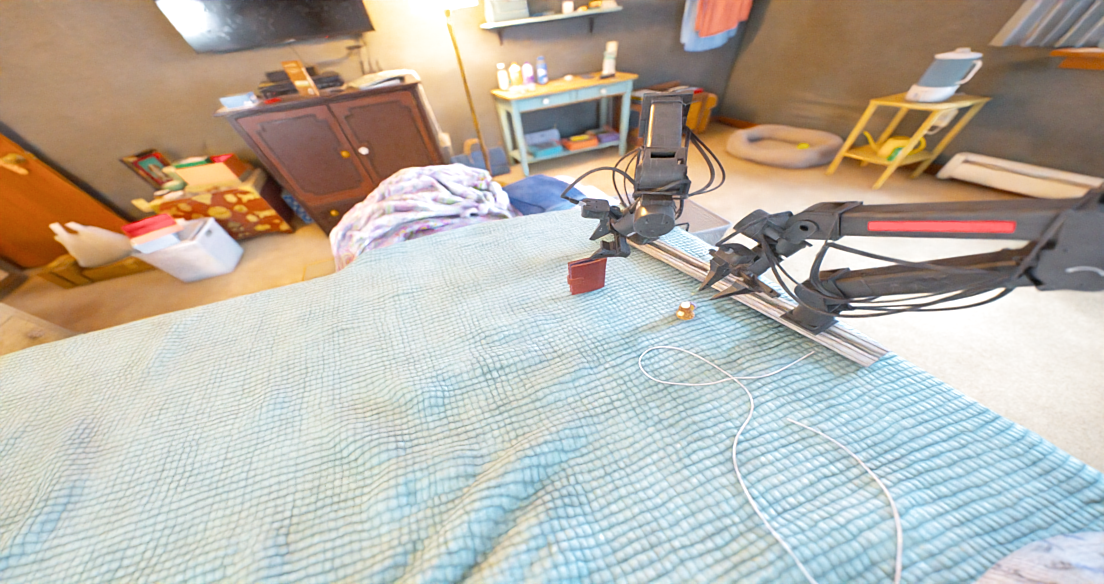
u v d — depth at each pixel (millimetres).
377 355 753
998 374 1159
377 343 780
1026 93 1802
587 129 3196
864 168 2435
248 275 2154
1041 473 462
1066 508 431
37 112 2003
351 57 2262
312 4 1960
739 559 420
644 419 577
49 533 531
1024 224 375
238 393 709
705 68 3104
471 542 455
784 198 2221
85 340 898
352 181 2201
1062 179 1805
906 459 488
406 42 2292
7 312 1586
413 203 1173
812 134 2657
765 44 2838
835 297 566
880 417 540
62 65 1897
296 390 699
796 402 573
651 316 758
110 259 2255
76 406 720
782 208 2128
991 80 1885
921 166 2178
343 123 1939
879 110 2365
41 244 2413
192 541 503
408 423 615
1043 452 480
